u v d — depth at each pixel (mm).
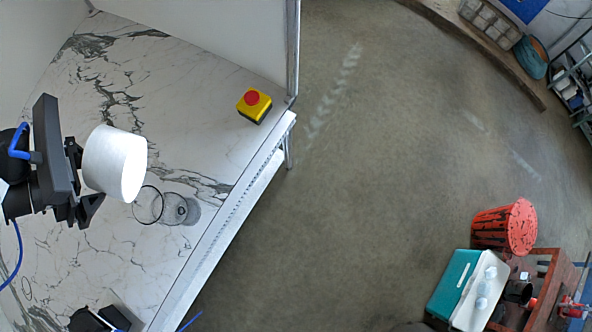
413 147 1549
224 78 692
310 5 1823
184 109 672
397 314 1320
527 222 1006
